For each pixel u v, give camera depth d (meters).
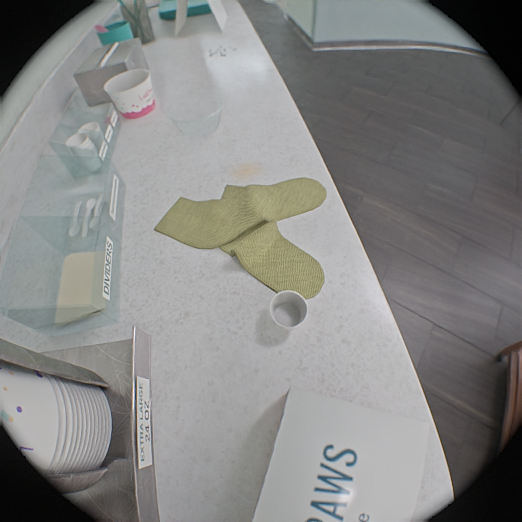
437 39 2.760
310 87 2.319
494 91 2.336
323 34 2.656
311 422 0.191
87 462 0.223
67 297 0.339
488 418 0.961
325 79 2.394
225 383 0.291
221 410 0.277
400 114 2.058
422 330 1.181
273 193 0.427
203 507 0.230
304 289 0.340
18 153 0.458
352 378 0.286
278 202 0.418
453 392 1.034
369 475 0.170
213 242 0.383
